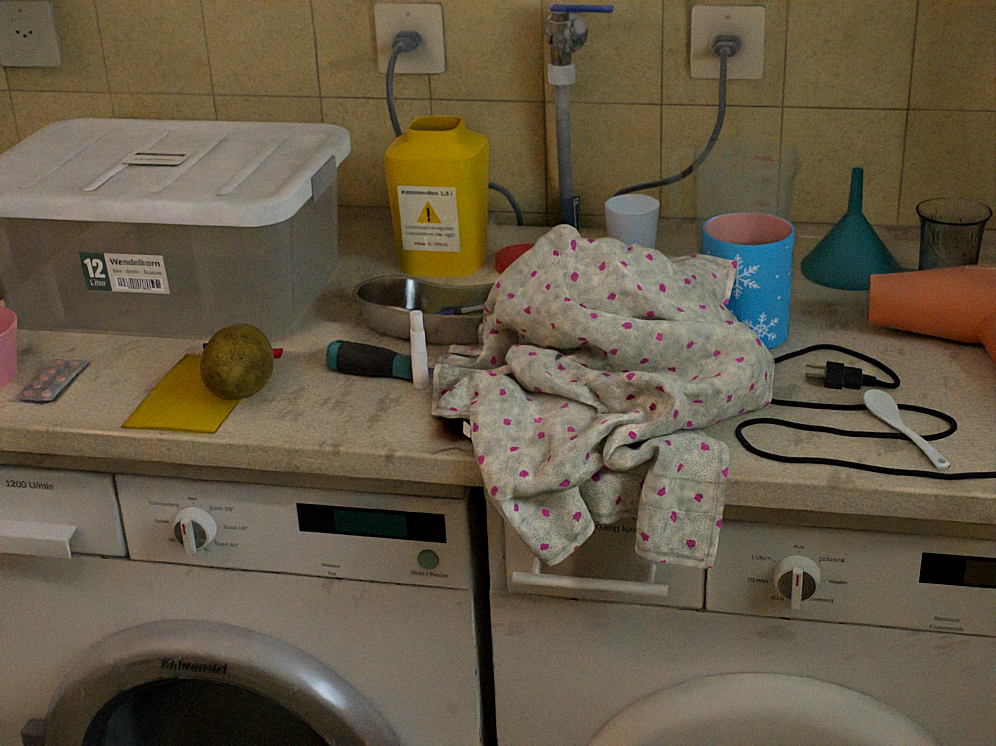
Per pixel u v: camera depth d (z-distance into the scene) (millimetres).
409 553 1436
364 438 1369
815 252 1665
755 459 1307
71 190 1535
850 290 1627
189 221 1479
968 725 1401
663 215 1851
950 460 1292
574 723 1500
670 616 1412
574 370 1365
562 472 1277
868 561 1334
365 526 1430
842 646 1388
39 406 1453
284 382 1479
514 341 1442
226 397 1416
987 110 1709
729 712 1398
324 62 1848
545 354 1368
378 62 1824
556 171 1853
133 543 1502
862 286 1623
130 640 1532
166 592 1529
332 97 1867
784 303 1491
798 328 1546
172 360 1535
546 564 1313
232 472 1434
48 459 1473
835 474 1279
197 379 1486
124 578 1532
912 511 1262
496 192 1883
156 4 1857
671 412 1275
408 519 1416
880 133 1747
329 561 1461
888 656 1383
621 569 1393
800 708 1385
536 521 1307
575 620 1438
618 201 1729
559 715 1499
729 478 1284
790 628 1390
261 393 1459
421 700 1528
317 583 1482
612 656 1449
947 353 1480
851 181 1625
